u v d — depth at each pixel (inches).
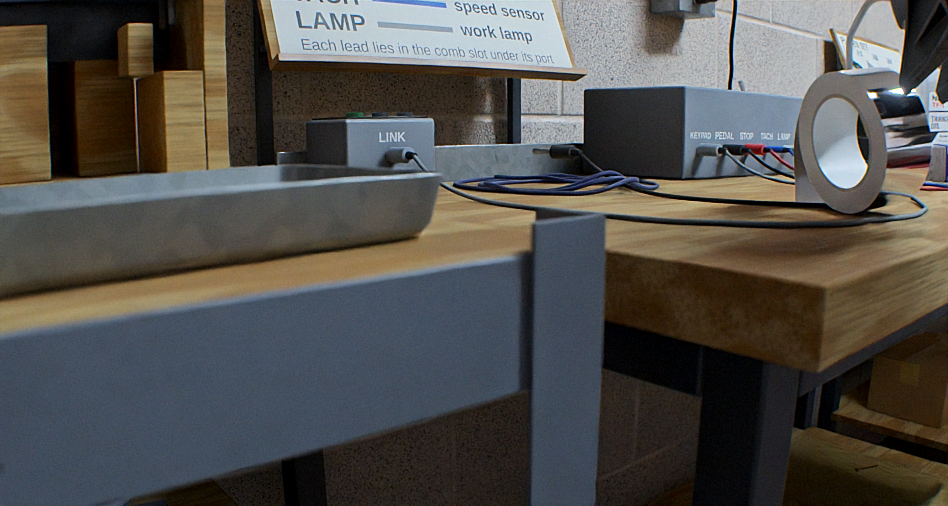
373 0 31.07
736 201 23.67
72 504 6.77
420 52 31.90
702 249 14.96
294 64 27.88
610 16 44.48
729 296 12.91
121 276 8.18
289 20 28.42
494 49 34.54
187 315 7.31
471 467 42.97
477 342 9.75
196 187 13.07
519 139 40.34
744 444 14.40
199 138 17.18
